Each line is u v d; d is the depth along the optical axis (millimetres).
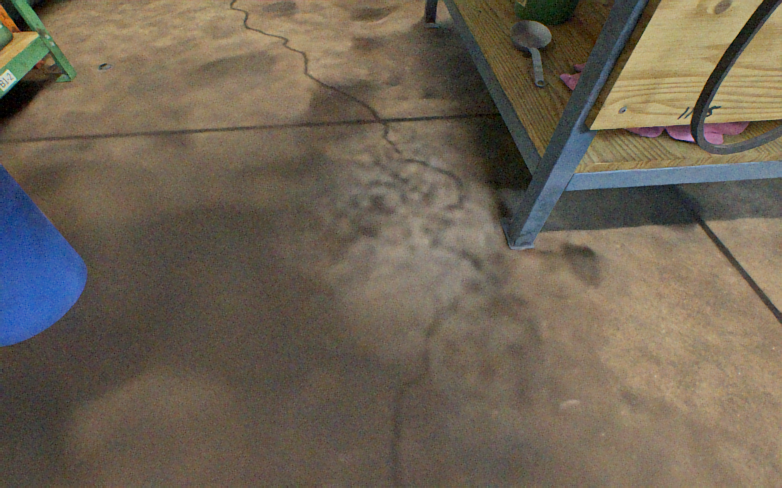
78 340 619
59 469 503
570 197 815
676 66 415
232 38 1341
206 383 573
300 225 773
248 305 657
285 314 645
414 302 657
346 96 1086
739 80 436
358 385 568
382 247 734
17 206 540
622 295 660
